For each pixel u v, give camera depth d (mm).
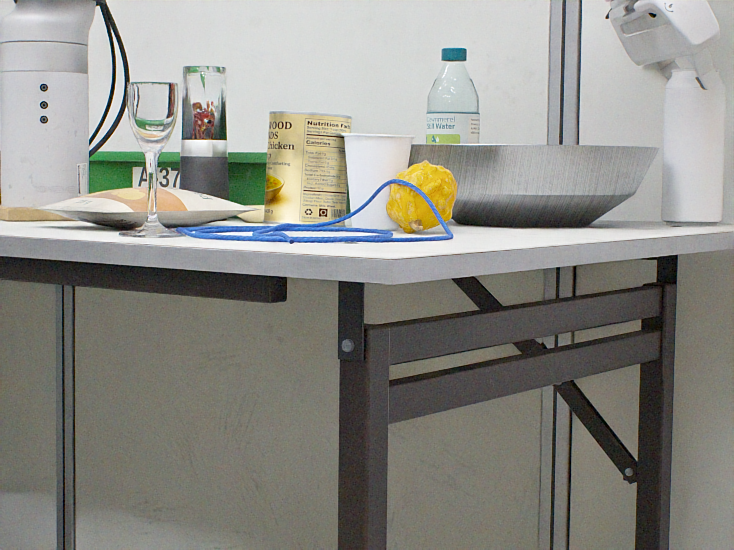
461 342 1228
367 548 1124
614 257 1253
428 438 1923
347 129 1384
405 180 1304
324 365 2022
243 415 2118
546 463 1812
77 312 2320
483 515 1878
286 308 2058
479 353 1867
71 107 1491
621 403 1750
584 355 1415
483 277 1857
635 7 1512
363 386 1114
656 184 1706
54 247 1182
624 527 1757
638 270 1726
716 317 1671
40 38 1470
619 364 1479
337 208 1379
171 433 2209
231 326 2123
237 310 2114
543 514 1819
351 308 1111
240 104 2088
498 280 1844
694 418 1694
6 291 2421
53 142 1482
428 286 1909
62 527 2365
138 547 2266
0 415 2449
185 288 1131
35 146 1478
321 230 1327
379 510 1133
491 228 1442
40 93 1474
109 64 2244
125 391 2264
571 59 1759
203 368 2161
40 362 2380
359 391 1117
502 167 1417
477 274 1070
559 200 1440
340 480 1133
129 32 2214
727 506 1676
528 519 1837
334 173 1372
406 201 1296
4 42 1491
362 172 1342
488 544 1876
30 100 1475
